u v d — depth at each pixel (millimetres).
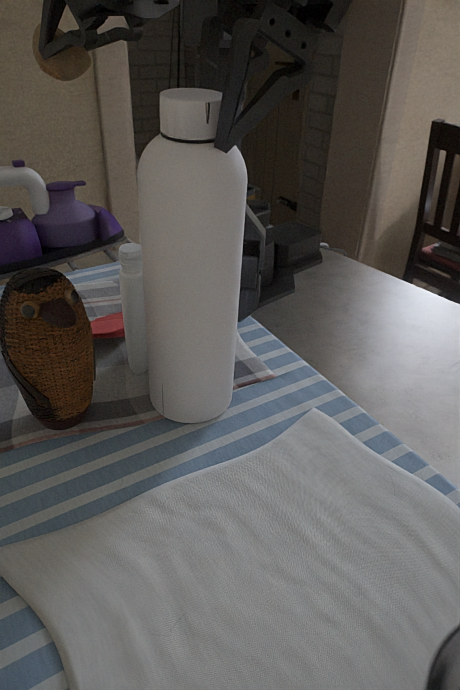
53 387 413
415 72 1752
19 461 429
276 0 284
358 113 1849
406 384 657
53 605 326
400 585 346
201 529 378
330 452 446
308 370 550
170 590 338
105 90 1234
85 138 1285
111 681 291
